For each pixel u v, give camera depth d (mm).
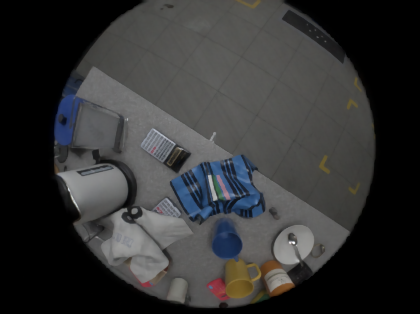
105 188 320
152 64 1382
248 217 396
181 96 1370
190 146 443
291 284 311
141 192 437
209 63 1383
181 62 1384
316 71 1387
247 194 374
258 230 434
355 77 1389
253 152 1353
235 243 386
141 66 1381
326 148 1358
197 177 437
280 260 413
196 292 425
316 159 1353
